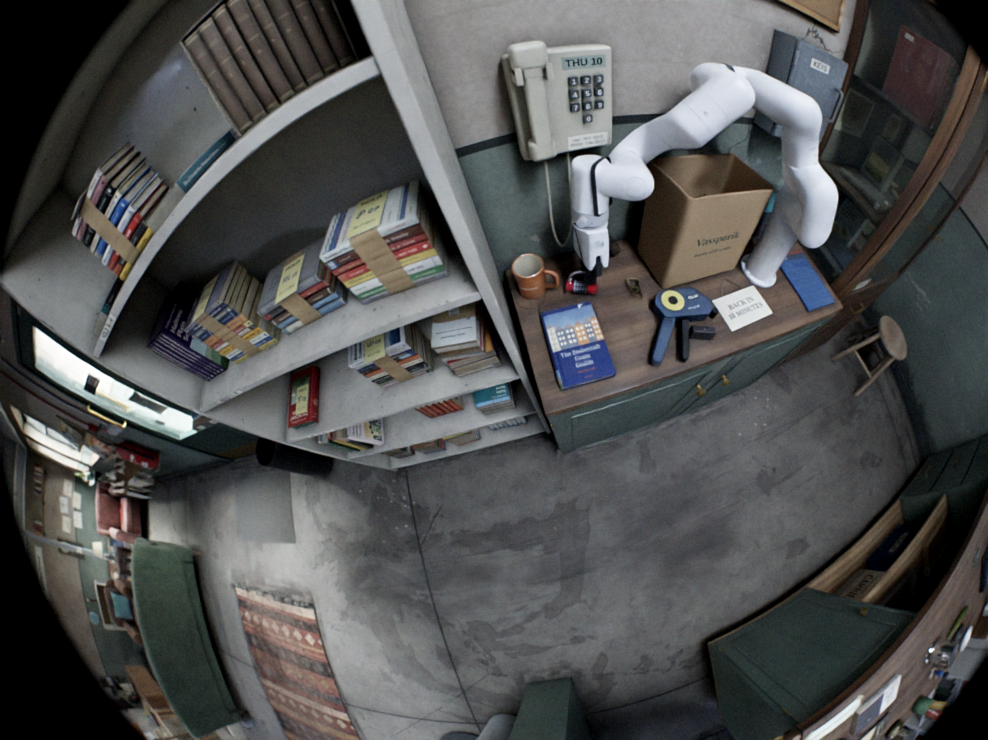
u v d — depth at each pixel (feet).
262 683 2.677
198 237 1.232
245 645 3.210
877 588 1.502
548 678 3.177
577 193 1.677
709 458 4.377
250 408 2.269
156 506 5.180
